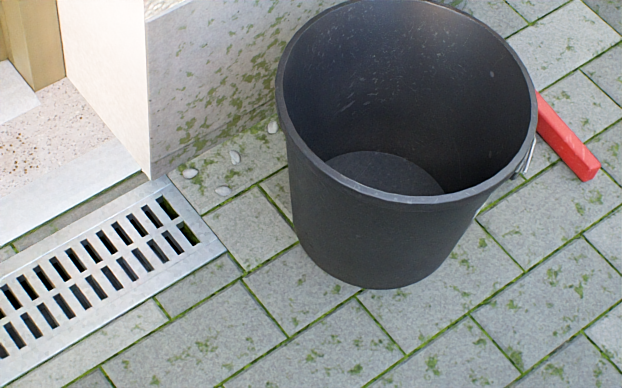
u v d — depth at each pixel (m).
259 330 1.349
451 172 1.455
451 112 1.407
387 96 1.430
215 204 1.443
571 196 1.505
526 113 1.251
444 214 1.212
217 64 1.351
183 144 1.434
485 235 1.456
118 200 1.430
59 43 1.467
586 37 1.665
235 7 1.289
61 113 1.495
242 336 1.343
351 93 1.414
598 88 1.615
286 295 1.380
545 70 1.621
